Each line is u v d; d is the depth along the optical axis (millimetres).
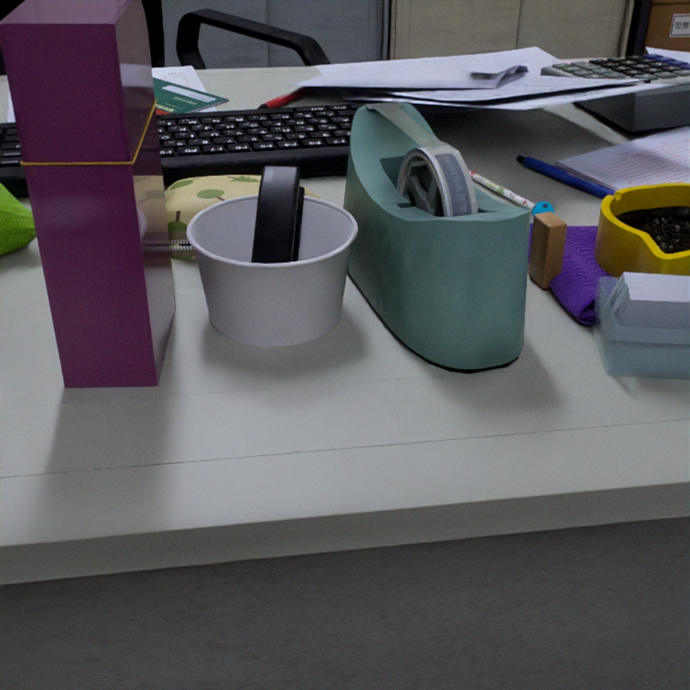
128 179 463
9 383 532
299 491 455
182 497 450
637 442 491
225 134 828
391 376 542
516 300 532
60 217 472
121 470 467
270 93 1018
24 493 451
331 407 515
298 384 534
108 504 445
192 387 531
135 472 466
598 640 714
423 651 690
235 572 618
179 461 474
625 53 3584
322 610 650
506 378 542
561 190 788
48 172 459
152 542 433
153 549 435
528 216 513
